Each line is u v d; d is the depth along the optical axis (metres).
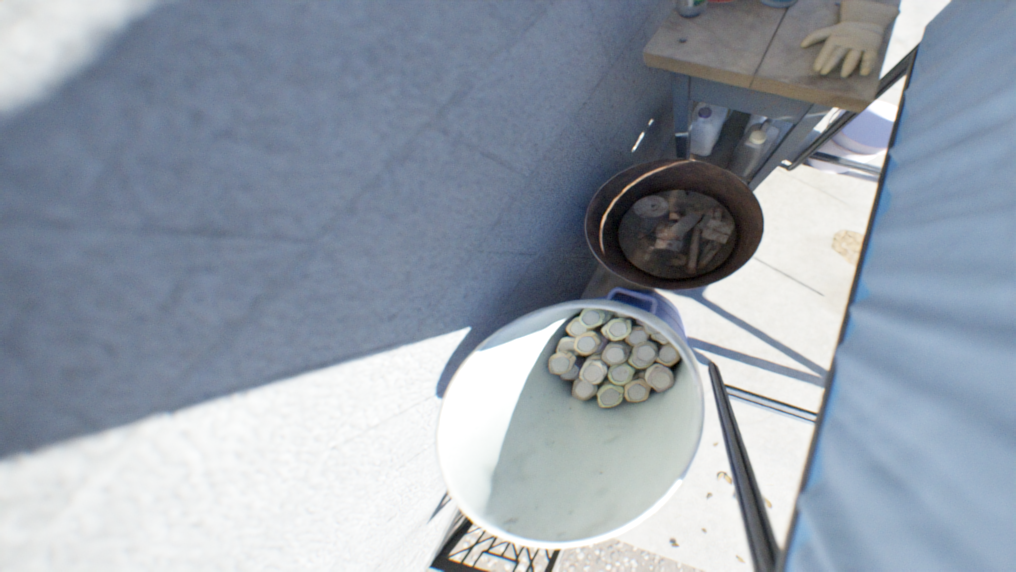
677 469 0.451
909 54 0.628
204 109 0.183
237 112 0.196
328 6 0.213
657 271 0.916
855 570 0.219
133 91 0.160
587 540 0.412
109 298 0.181
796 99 0.572
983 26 0.391
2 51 0.129
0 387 0.161
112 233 0.172
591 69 0.554
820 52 0.490
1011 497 0.155
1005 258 0.223
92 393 0.190
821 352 1.087
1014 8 0.328
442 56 0.299
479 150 0.395
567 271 0.892
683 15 0.530
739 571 0.869
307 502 0.379
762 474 0.953
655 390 0.793
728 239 0.957
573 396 0.756
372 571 0.599
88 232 0.166
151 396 0.214
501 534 0.413
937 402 0.212
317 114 0.232
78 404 0.187
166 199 0.184
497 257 0.533
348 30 0.228
